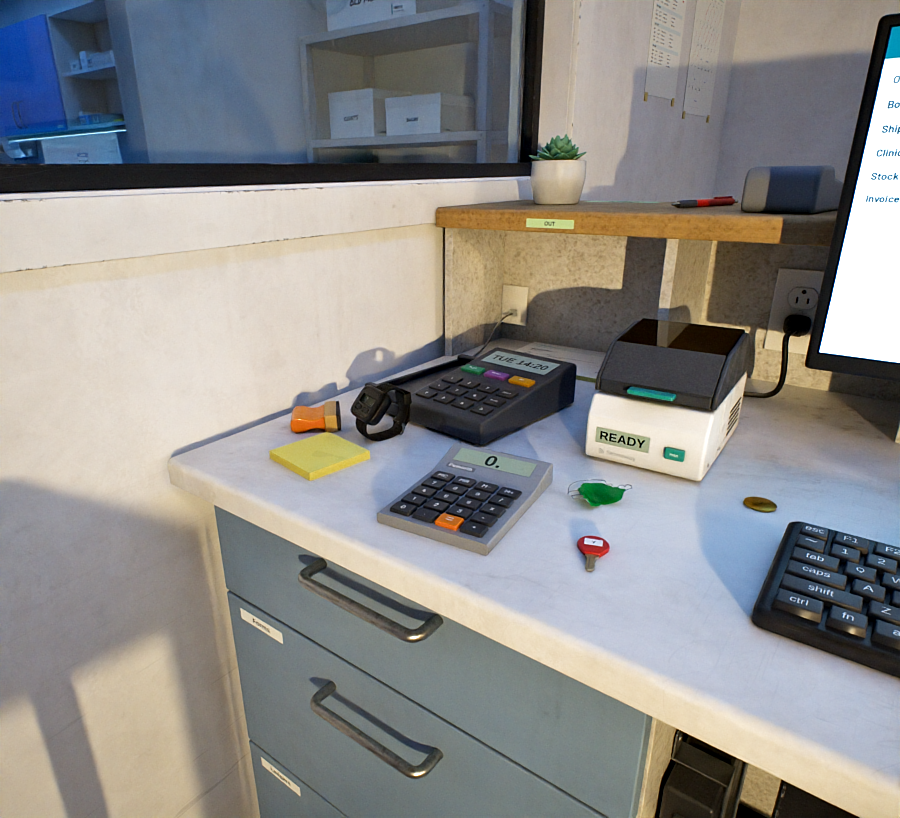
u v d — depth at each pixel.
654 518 0.556
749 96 1.970
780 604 0.419
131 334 0.650
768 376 0.903
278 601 0.707
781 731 0.347
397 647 0.597
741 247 0.875
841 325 0.609
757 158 2.006
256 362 0.783
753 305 0.887
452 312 1.019
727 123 2.028
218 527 0.741
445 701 0.577
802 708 0.360
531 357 0.831
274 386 0.814
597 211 0.823
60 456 0.621
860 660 0.388
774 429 0.739
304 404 0.863
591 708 0.472
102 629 0.698
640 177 1.600
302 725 0.758
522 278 1.096
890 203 0.559
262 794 0.891
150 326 0.665
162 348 0.681
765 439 0.712
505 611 0.445
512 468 0.610
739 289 0.892
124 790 0.769
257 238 0.730
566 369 0.788
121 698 0.737
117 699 0.733
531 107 1.256
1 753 0.640
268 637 0.745
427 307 1.029
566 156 0.949
